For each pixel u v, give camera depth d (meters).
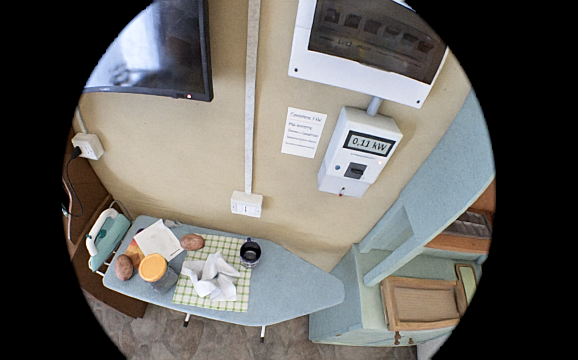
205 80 0.358
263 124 0.541
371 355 1.317
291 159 0.617
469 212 0.611
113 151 0.678
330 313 1.060
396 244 0.873
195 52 0.322
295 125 0.529
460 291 0.729
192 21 0.285
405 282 0.755
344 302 0.915
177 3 0.263
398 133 0.422
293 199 0.755
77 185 0.680
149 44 0.312
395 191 0.660
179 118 0.554
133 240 0.797
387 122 0.448
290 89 0.464
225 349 1.250
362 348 1.348
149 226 0.853
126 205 0.949
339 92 0.455
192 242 0.785
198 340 1.257
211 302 0.698
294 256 0.866
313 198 0.737
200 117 0.545
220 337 1.293
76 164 0.659
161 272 0.603
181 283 0.723
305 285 0.790
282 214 0.833
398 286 0.792
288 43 0.393
